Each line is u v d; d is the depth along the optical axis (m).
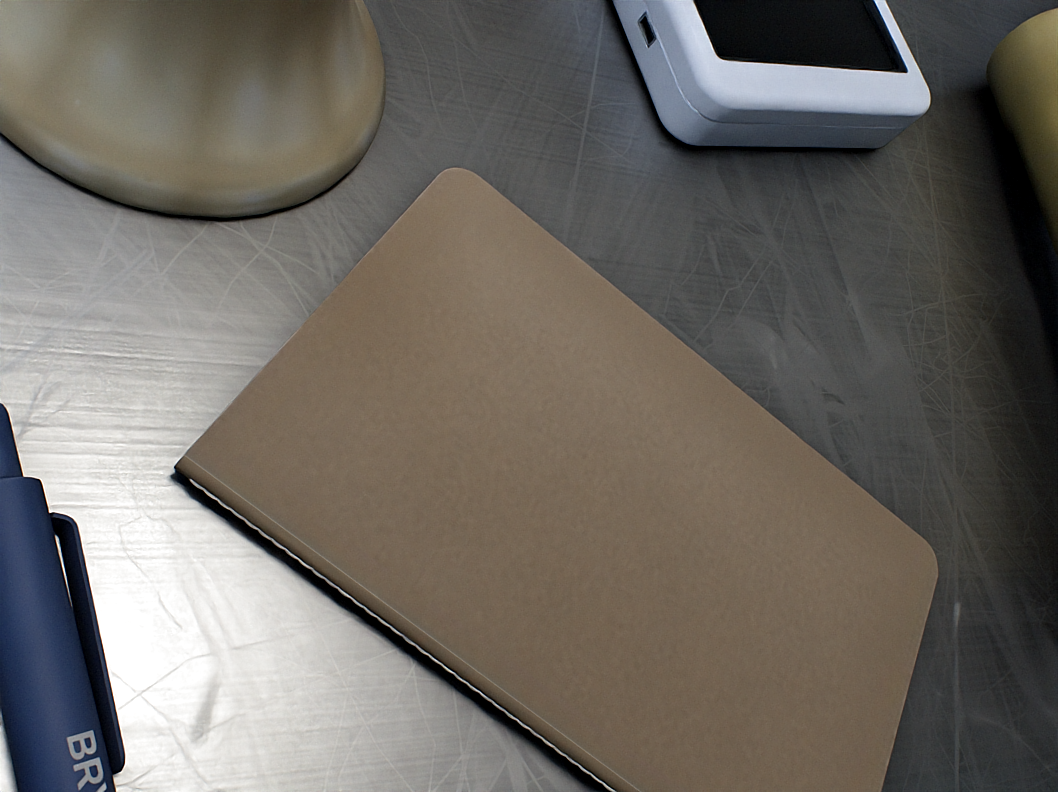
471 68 0.233
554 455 0.195
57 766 0.134
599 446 0.201
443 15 0.236
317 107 0.190
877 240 0.276
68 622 0.143
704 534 0.204
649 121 0.254
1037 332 0.292
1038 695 0.234
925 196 0.294
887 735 0.204
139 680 0.152
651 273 0.233
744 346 0.237
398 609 0.168
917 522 0.239
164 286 0.179
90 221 0.177
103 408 0.166
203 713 0.154
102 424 0.164
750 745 0.188
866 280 0.267
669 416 0.213
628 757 0.176
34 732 0.134
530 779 0.173
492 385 0.196
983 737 0.222
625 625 0.187
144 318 0.175
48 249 0.172
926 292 0.276
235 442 0.168
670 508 0.203
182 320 0.178
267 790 0.154
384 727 0.165
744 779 0.185
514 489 0.188
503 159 0.227
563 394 0.203
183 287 0.180
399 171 0.212
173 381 0.173
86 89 0.171
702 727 0.185
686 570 0.198
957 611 0.233
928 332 0.270
